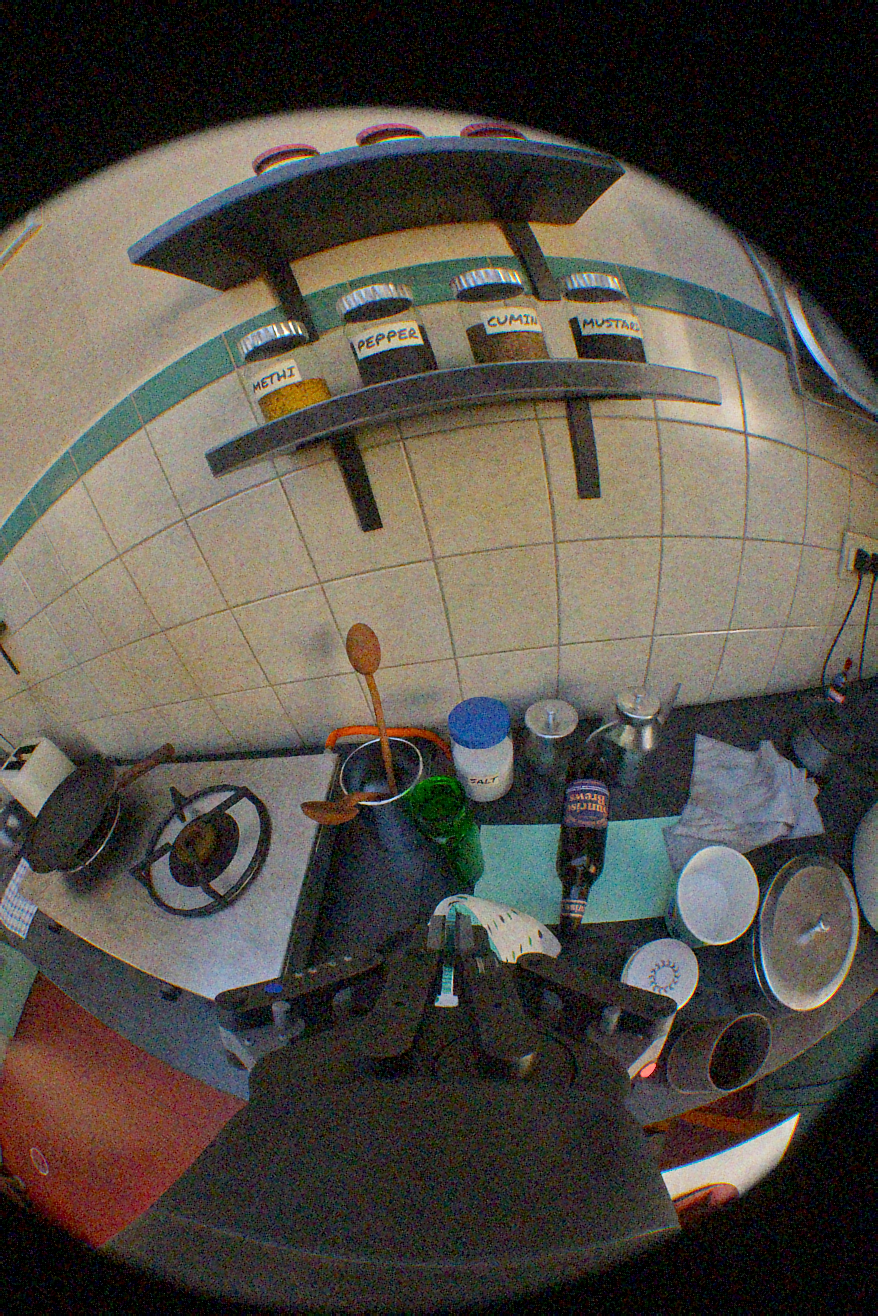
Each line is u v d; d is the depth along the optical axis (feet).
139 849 1.687
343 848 1.730
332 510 1.334
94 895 1.511
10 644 2.134
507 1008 0.228
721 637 1.319
